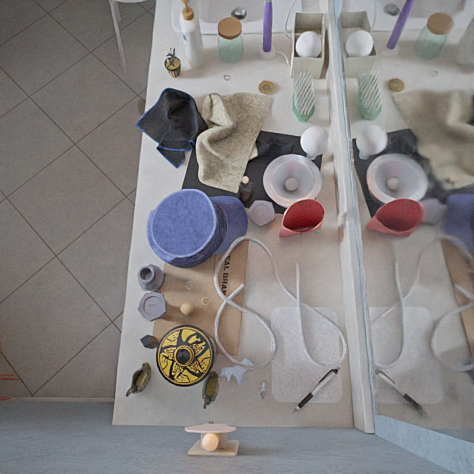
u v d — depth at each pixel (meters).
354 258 0.880
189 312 0.912
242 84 1.173
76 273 1.890
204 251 0.918
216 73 1.190
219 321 0.938
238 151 1.070
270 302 0.953
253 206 0.985
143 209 1.047
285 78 1.175
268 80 1.167
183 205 0.934
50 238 1.955
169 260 0.912
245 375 0.899
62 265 1.906
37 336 1.796
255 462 0.511
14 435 0.719
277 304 0.951
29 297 1.858
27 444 0.628
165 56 1.218
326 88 1.158
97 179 2.058
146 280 0.931
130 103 2.213
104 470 0.462
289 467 0.484
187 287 0.968
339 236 0.989
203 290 0.964
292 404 0.875
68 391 1.712
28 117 2.204
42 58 2.343
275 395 0.879
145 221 1.035
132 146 2.119
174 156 1.096
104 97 2.233
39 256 1.925
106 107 2.210
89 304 1.838
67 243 1.943
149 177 1.078
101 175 2.065
